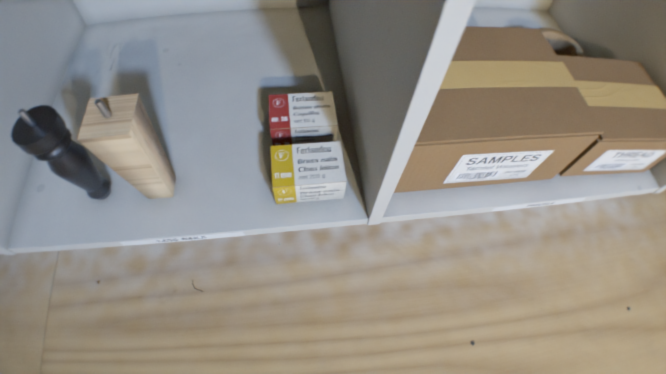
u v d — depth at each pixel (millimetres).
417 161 404
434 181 457
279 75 570
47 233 414
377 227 555
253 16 644
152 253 512
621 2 532
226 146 495
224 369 442
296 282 505
